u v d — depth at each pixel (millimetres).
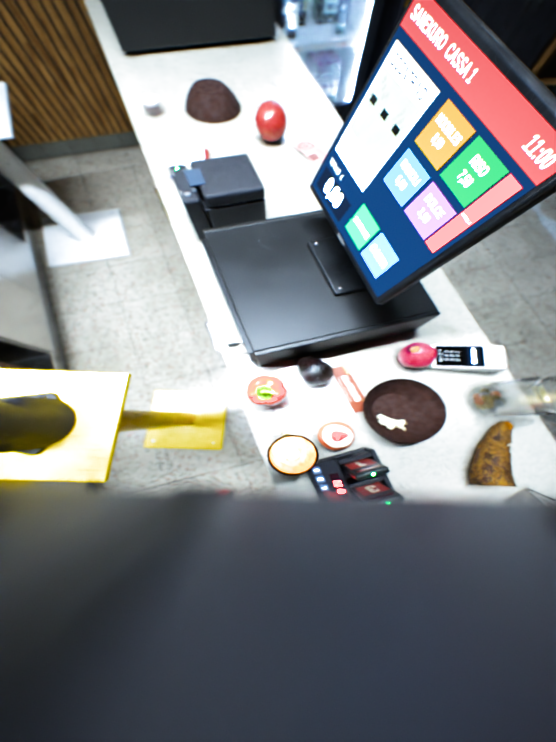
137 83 766
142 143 705
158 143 707
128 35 751
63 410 543
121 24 729
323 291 492
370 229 371
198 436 1405
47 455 537
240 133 728
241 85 780
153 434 1399
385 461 511
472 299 1707
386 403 539
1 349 1175
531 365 1599
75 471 531
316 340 466
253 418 523
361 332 476
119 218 1756
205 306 585
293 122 747
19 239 1439
